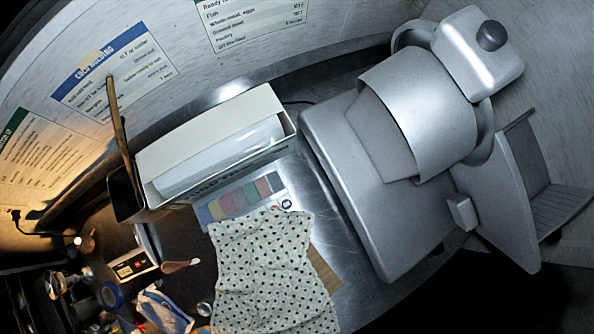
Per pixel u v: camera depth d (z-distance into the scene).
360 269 0.420
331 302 0.396
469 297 0.402
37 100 0.145
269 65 0.404
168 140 0.338
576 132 0.137
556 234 0.141
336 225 0.440
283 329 0.365
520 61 0.069
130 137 0.386
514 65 0.073
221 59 0.342
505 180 0.148
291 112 0.490
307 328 0.388
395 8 0.368
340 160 0.388
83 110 0.232
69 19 0.098
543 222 0.153
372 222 0.365
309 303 0.397
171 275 0.410
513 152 0.237
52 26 0.087
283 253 0.408
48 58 0.119
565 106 0.149
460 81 0.121
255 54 0.375
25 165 0.195
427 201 0.374
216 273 0.415
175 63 0.289
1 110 0.098
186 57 0.291
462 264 0.562
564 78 0.129
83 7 0.100
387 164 0.341
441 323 0.396
